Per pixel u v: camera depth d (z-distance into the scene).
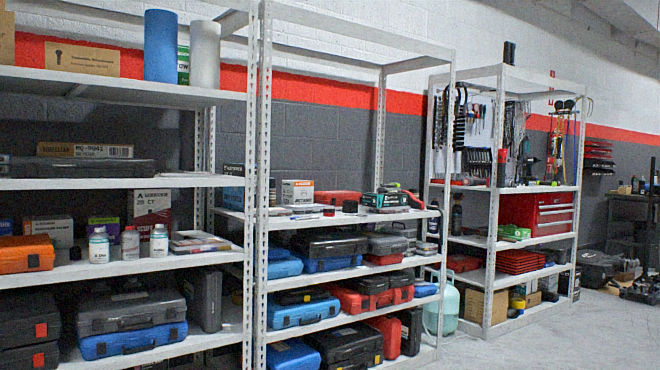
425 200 3.298
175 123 2.241
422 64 2.677
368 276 2.254
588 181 5.126
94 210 2.047
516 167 3.861
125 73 2.081
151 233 1.646
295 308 1.996
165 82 1.613
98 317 1.518
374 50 2.999
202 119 2.249
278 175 2.626
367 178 3.049
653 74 6.164
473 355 2.671
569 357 2.668
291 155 2.669
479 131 3.634
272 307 1.991
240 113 2.450
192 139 2.300
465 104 3.186
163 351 1.618
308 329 2.008
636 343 2.895
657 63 6.207
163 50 1.601
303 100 2.690
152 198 1.934
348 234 2.251
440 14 3.370
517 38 4.020
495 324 2.982
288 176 2.668
